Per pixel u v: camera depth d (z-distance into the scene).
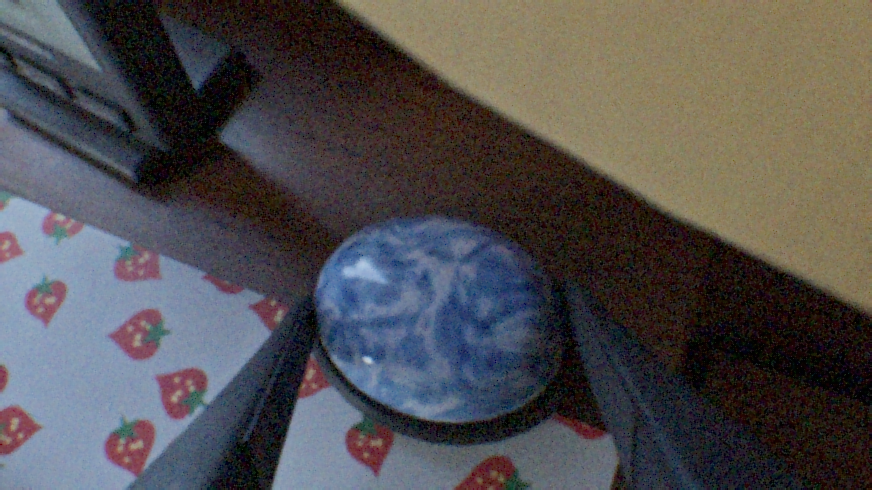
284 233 0.229
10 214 0.241
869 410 0.504
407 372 0.169
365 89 0.249
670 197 0.051
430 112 0.242
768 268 0.414
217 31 0.266
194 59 0.244
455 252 0.179
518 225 0.222
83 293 0.226
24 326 0.223
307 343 0.180
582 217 0.221
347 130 0.243
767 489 0.098
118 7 0.176
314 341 0.190
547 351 0.174
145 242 0.232
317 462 0.198
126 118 0.213
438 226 0.185
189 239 0.231
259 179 0.238
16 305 0.226
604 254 0.216
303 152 0.241
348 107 0.246
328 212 0.230
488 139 0.236
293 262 0.224
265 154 0.242
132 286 0.225
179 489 0.110
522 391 0.172
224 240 0.230
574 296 0.175
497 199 0.227
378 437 0.199
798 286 0.420
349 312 0.176
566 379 0.189
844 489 0.485
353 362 0.177
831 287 0.053
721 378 0.523
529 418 0.185
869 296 0.052
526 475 0.191
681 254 0.213
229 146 0.245
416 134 0.239
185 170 0.242
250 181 0.238
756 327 0.514
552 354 0.175
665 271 0.212
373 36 0.258
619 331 0.152
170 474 0.115
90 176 0.245
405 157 0.236
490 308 0.172
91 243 0.233
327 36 0.260
